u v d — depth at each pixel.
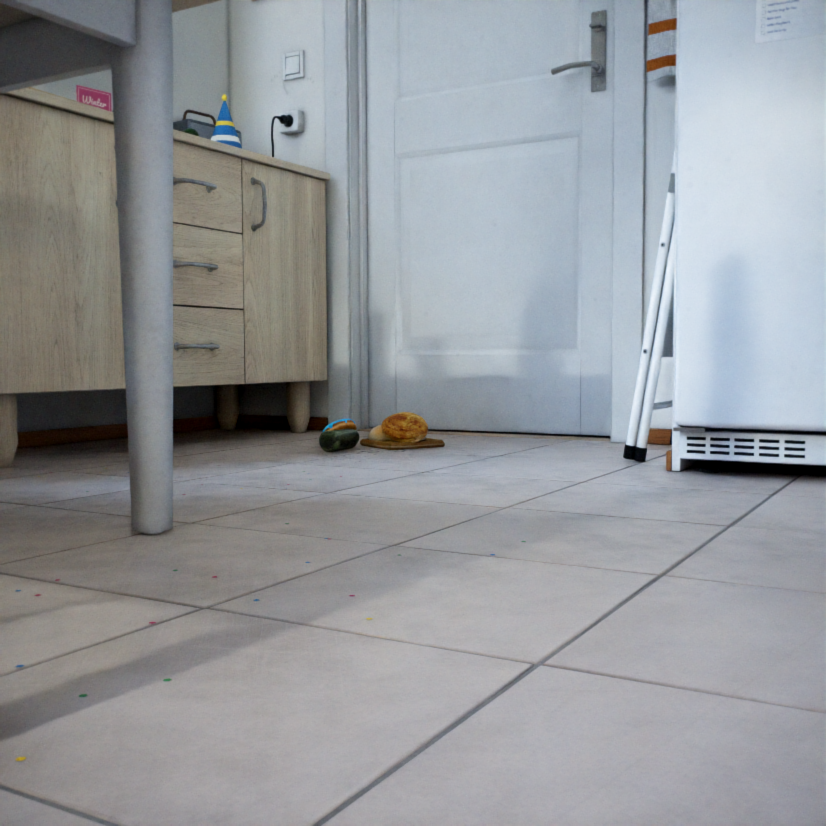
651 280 2.506
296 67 3.022
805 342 1.714
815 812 0.490
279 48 3.066
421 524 1.340
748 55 1.736
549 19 2.689
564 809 0.494
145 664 0.731
